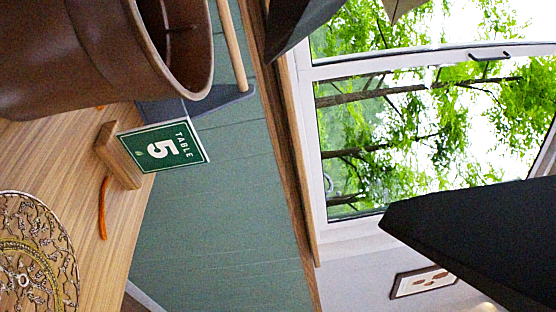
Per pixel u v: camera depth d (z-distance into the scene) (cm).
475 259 6.0
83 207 26.9
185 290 136.2
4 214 17.0
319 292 147.7
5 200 17.5
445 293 173.7
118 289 29.7
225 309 154.6
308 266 125.9
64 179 24.8
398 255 128.6
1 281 15.3
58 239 22.5
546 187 6.2
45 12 12.5
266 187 90.8
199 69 24.6
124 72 15.1
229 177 86.8
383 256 127.6
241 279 130.5
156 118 42.4
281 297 147.3
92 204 28.4
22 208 18.9
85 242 26.2
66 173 25.2
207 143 77.9
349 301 160.7
